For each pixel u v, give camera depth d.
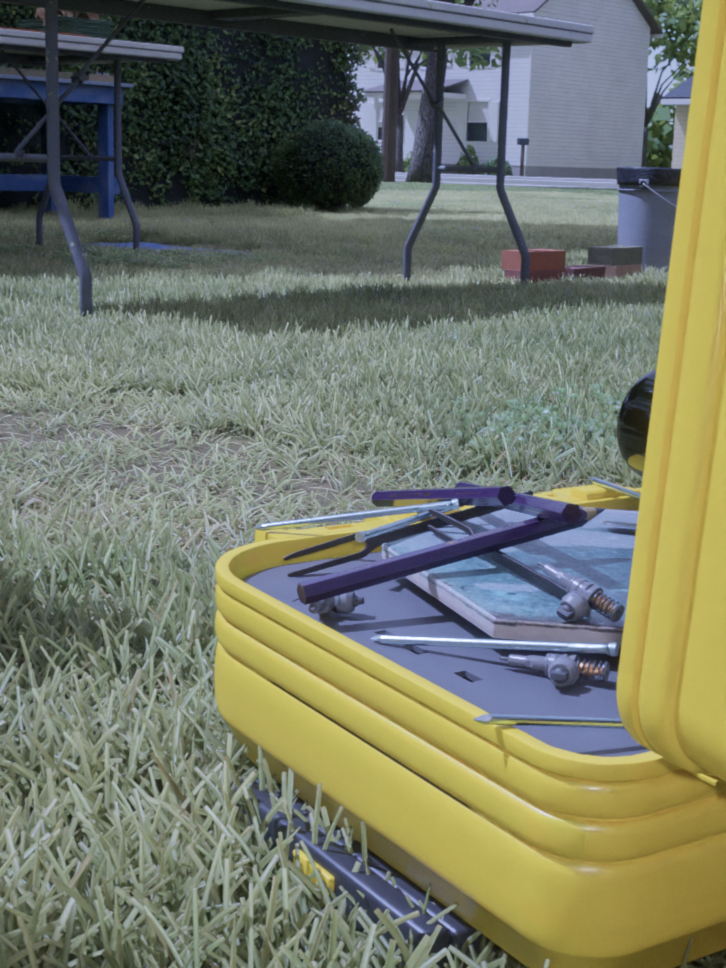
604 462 1.654
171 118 9.094
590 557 0.787
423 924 0.616
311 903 0.670
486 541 0.751
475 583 0.731
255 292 3.380
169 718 0.859
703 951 0.595
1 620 1.012
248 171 9.648
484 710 0.616
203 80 9.251
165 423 2.030
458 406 1.954
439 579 0.736
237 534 1.417
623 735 0.593
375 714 0.642
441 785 0.601
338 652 0.661
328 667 0.670
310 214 8.651
